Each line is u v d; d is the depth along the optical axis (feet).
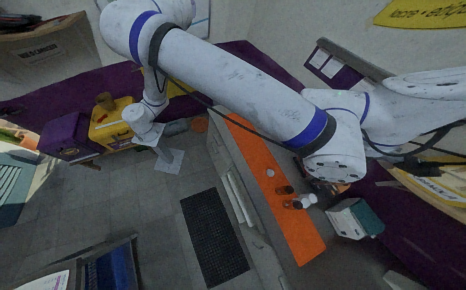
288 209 2.050
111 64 3.103
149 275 3.414
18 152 4.703
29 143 5.431
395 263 1.550
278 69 2.996
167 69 0.798
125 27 0.678
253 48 3.568
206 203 4.592
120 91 3.907
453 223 1.215
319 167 0.673
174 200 4.672
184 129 6.033
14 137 5.027
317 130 0.595
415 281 1.480
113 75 3.379
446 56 1.012
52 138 2.953
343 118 0.671
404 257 1.553
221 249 3.812
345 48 1.578
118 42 0.759
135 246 3.852
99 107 3.704
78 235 3.909
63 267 1.609
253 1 2.795
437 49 1.028
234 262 3.599
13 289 1.494
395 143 0.668
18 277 3.238
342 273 1.502
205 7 2.654
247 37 3.635
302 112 0.601
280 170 2.426
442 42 1.012
